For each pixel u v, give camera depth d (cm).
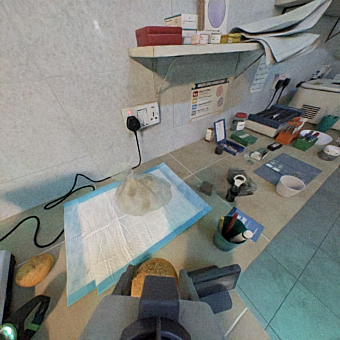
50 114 38.4
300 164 62.3
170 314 9.8
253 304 89.6
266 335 26.4
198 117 71.8
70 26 31.4
